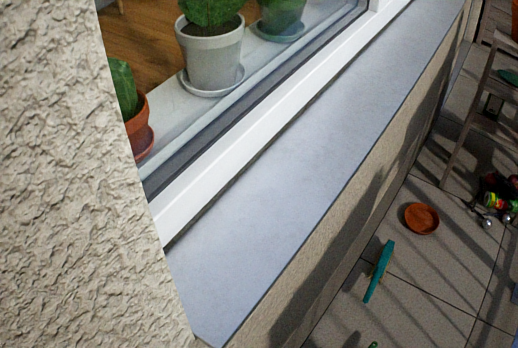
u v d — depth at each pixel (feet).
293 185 1.803
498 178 5.116
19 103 0.467
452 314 4.184
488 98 5.294
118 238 0.770
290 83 1.963
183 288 1.469
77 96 0.548
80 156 0.602
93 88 0.567
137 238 0.824
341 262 3.604
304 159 1.910
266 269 1.523
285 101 1.910
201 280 1.492
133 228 0.799
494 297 4.272
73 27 0.488
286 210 1.710
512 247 4.739
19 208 0.533
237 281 1.489
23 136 0.494
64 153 0.571
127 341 0.963
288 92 1.914
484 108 5.436
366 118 2.111
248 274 1.509
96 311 0.800
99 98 0.586
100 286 0.779
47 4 0.435
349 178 1.830
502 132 5.222
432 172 5.682
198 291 1.461
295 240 1.609
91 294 0.763
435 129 6.324
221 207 1.724
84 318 0.772
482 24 8.071
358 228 3.560
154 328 1.061
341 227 2.782
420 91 3.421
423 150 5.991
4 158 0.479
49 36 0.462
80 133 0.582
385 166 3.361
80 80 0.540
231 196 1.764
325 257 2.771
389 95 2.251
